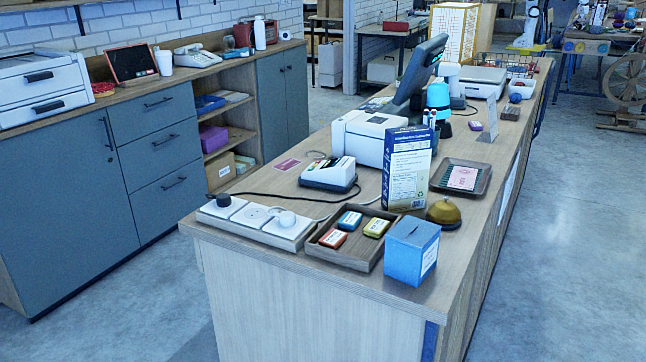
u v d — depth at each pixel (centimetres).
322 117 448.5
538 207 283.3
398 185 105.2
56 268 197.2
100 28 227.8
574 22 458.6
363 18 500.4
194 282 223.8
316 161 125.6
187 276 228.1
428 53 143.6
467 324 150.3
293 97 341.0
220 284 112.5
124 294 216.7
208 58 262.8
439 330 90.0
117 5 233.5
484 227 104.3
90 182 203.1
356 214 104.3
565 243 247.9
